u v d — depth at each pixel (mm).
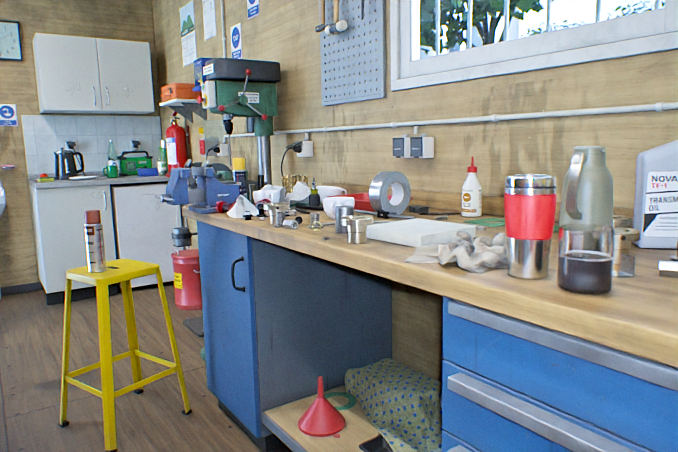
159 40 4497
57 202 3795
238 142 3366
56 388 2518
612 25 1362
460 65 1793
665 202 1118
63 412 2179
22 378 2638
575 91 1462
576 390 813
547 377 854
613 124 1385
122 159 4353
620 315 716
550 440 862
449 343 1032
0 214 3859
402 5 1997
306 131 2623
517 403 890
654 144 1306
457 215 1725
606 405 775
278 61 2828
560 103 1503
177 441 2039
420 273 1006
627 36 1334
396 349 2241
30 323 3480
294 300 1916
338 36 2326
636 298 790
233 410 2060
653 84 1294
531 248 901
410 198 1916
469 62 1760
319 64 2504
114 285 4134
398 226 1333
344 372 2083
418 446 1644
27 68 4096
